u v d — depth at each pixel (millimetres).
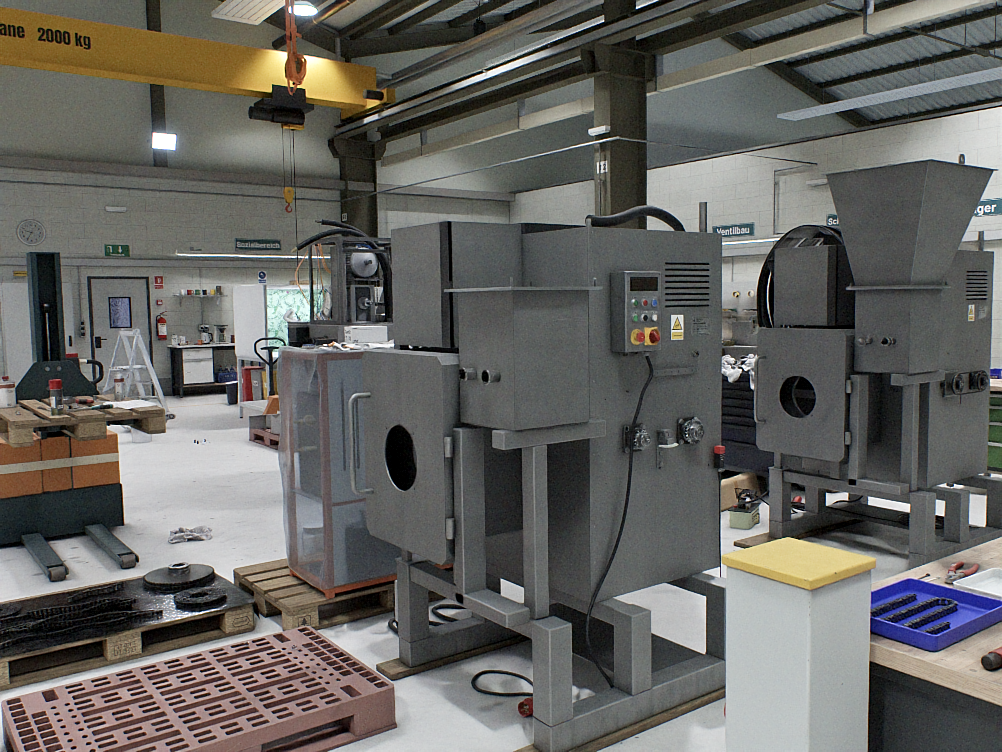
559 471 3429
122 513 6266
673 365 3518
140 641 3985
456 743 3173
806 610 1588
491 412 3034
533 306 2947
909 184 4684
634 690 3223
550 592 3589
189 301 15892
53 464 5996
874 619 1776
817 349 5214
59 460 6017
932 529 4926
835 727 1654
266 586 4526
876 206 4858
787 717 1636
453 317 3360
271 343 12689
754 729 1700
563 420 3055
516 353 2916
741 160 14734
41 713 3125
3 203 14075
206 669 3473
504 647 4048
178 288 15765
